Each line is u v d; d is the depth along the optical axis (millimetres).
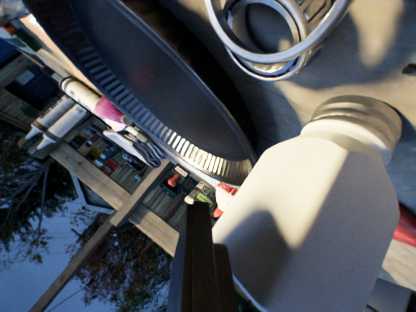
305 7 65
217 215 325
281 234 61
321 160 70
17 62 1077
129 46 189
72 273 1886
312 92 106
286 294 54
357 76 85
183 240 53
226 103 127
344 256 64
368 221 70
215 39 118
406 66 71
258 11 89
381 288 2048
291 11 65
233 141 222
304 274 57
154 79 217
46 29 214
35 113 4883
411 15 61
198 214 58
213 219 5162
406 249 185
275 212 70
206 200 662
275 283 54
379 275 307
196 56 117
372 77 82
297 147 86
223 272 51
